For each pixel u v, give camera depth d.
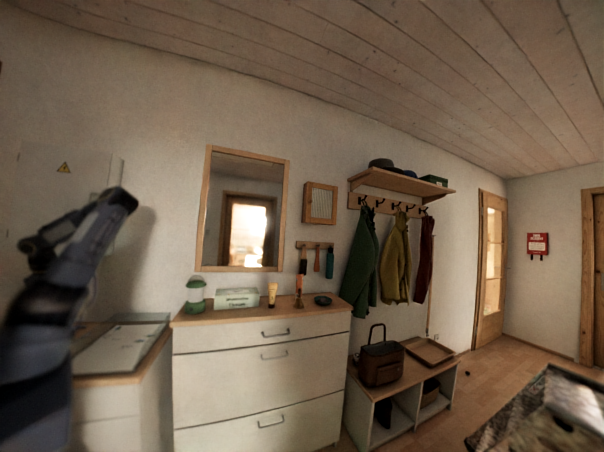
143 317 0.812
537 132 1.234
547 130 1.192
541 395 0.665
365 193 1.313
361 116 1.325
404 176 1.094
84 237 0.412
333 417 0.887
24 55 0.655
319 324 0.869
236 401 0.717
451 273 1.694
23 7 0.649
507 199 2.237
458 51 0.764
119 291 0.780
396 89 1.051
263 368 0.764
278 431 0.777
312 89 1.116
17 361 0.270
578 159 1.517
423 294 1.397
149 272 0.830
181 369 0.649
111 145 0.781
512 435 0.529
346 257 1.238
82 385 0.427
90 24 0.706
